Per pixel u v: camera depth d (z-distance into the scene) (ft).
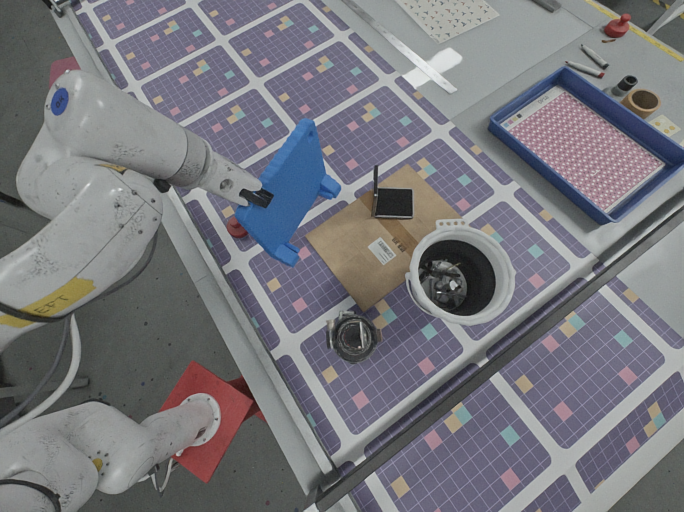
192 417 2.168
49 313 0.776
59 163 0.840
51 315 0.788
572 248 2.663
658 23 6.279
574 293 2.317
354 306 2.620
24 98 7.769
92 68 3.808
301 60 3.620
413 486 2.171
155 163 1.035
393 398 2.366
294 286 2.713
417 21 3.709
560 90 3.205
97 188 0.768
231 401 2.507
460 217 2.813
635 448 2.273
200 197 3.082
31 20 8.798
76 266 0.753
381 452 2.015
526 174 2.931
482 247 2.178
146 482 4.788
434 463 2.209
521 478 2.146
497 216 2.807
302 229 2.891
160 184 1.129
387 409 2.343
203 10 4.036
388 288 2.638
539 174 2.922
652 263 2.577
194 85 3.598
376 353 2.482
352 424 2.325
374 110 3.303
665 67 3.242
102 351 5.512
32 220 6.537
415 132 3.174
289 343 2.553
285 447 2.304
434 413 2.070
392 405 2.350
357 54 3.593
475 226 2.789
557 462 2.164
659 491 4.340
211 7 4.045
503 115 3.115
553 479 2.132
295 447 2.300
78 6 4.237
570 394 2.297
